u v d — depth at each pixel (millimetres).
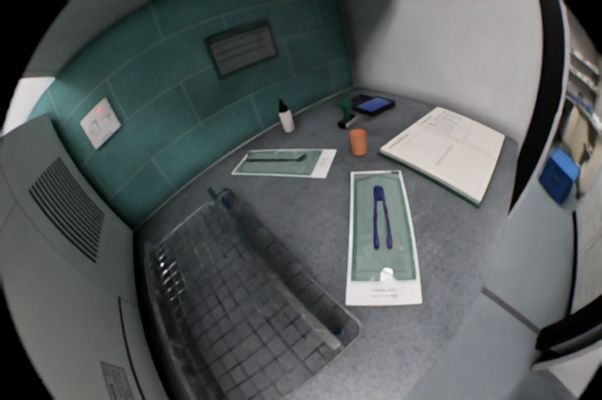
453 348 739
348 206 316
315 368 178
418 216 277
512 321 678
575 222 765
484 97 362
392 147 373
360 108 507
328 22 466
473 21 230
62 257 108
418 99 544
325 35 492
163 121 352
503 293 812
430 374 690
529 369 409
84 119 190
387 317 200
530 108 259
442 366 697
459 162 313
